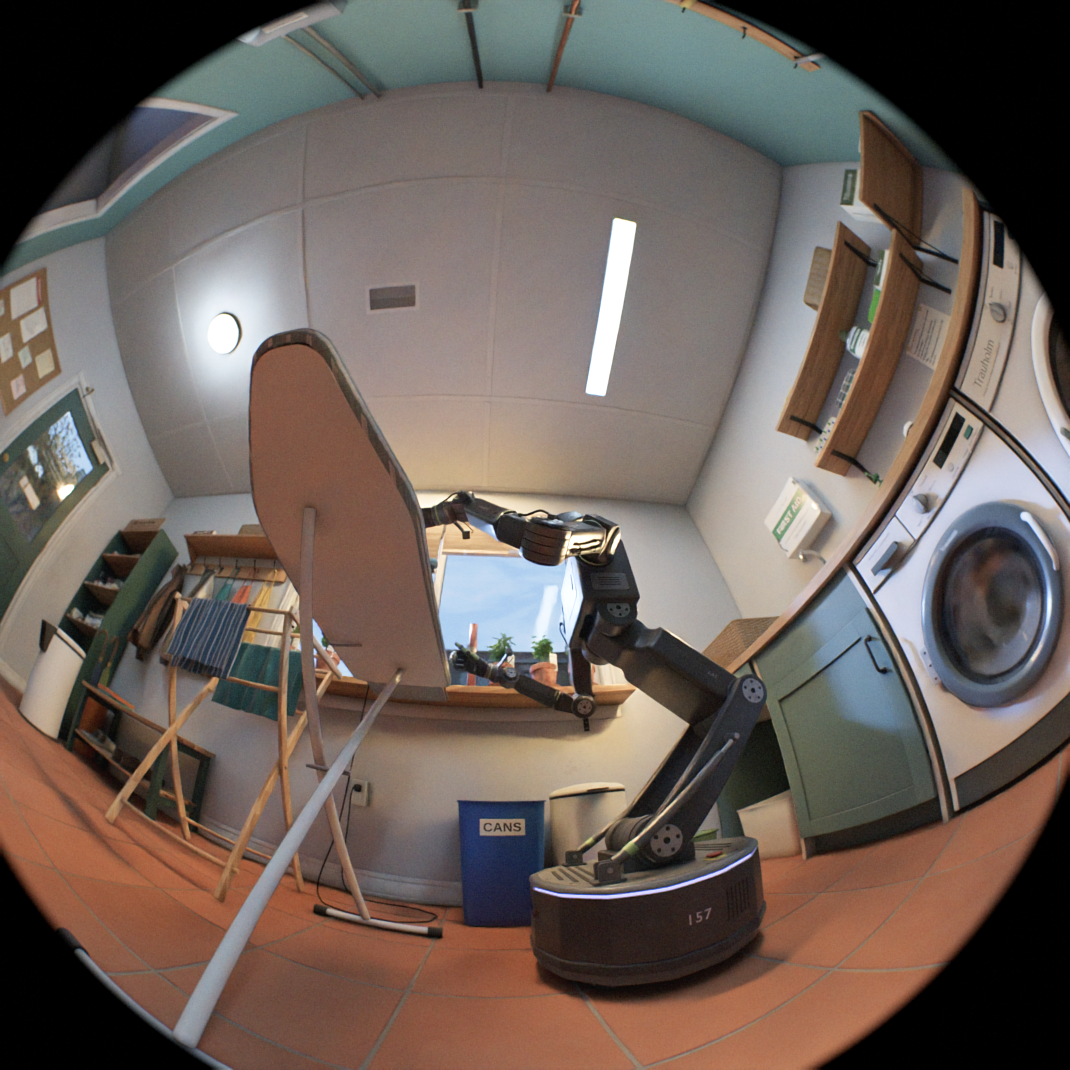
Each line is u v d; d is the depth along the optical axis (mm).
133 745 897
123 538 1691
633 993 212
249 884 505
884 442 847
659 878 361
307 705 536
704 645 1802
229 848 769
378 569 686
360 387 1976
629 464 2493
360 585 723
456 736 1387
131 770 636
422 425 2228
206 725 1160
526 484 2627
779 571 1637
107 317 838
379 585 724
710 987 162
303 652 539
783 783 1154
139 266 734
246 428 2055
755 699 662
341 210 1077
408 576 704
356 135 689
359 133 682
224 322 1363
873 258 505
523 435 2318
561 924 359
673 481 2601
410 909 737
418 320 1690
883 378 727
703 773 532
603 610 883
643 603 1999
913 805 270
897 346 598
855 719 588
